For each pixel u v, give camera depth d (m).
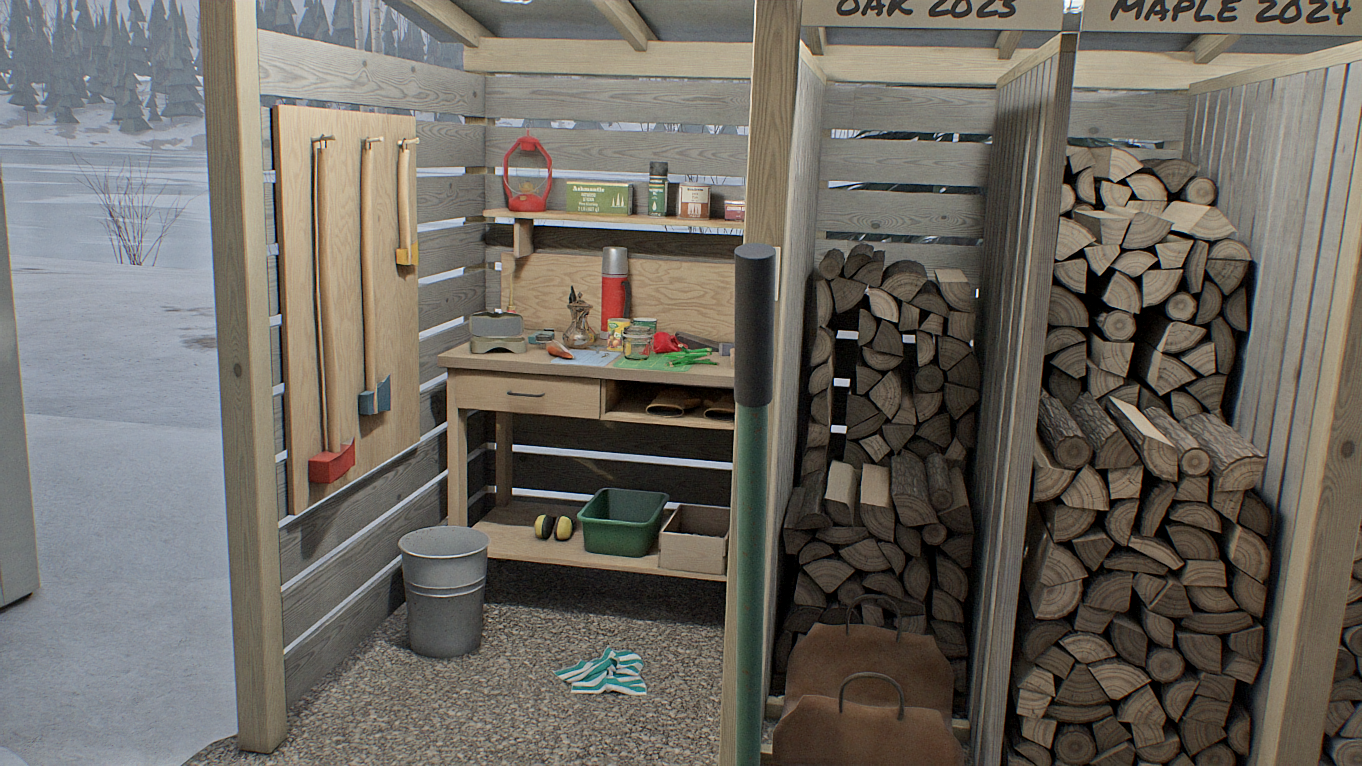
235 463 2.691
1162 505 2.504
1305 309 2.469
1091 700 2.629
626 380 3.807
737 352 0.886
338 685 3.225
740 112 3.864
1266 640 2.554
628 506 4.000
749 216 2.351
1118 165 3.198
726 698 2.588
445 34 4.196
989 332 3.324
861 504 3.078
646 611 3.822
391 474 3.453
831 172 3.851
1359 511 2.255
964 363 3.397
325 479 2.883
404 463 3.545
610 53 3.921
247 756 2.837
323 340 2.874
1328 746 2.591
